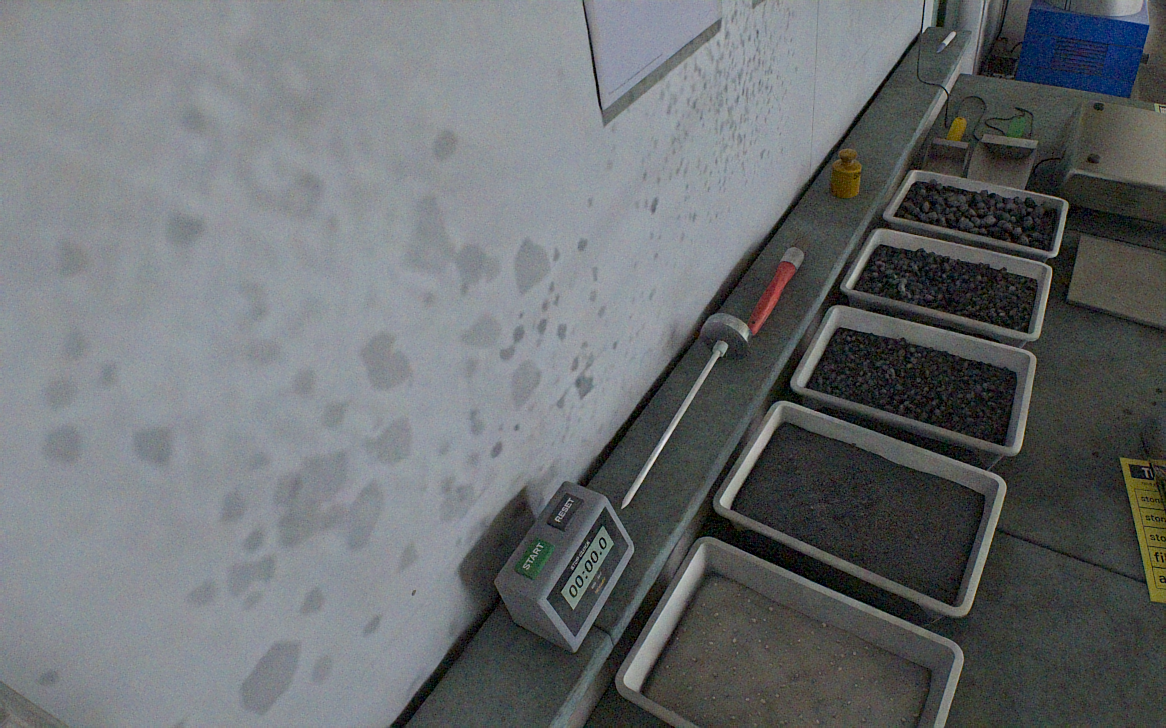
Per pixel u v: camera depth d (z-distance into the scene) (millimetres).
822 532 590
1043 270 797
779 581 556
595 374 599
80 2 208
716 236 746
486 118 398
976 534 573
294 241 314
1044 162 1113
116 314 252
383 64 327
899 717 483
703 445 638
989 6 2446
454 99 373
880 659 520
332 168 320
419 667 494
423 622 484
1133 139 971
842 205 914
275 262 308
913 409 691
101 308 246
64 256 230
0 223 208
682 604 568
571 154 479
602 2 455
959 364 730
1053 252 812
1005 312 766
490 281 443
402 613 460
